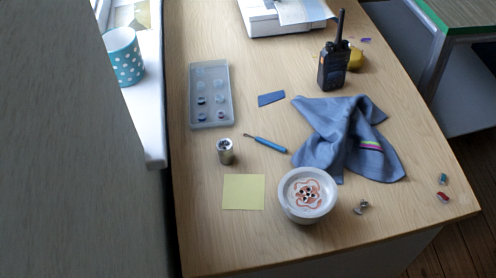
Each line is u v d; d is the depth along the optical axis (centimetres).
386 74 90.1
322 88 85.7
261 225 67.9
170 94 88.0
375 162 72.6
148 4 92.9
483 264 131.3
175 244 79.9
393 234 65.5
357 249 66.3
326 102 84.4
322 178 65.9
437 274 131.1
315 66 92.1
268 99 85.6
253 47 97.1
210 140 79.6
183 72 92.4
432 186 70.9
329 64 80.3
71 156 30.5
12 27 21.3
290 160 76.0
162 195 75.7
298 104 82.9
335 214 68.5
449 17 89.7
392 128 80.0
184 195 72.0
